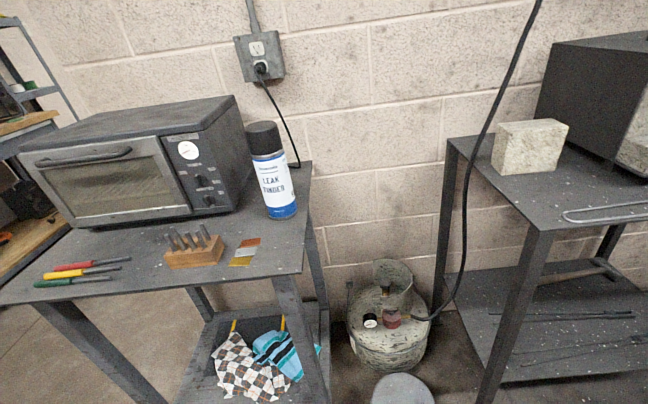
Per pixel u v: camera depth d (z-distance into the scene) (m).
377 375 1.183
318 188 1.006
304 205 0.703
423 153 0.945
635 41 0.602
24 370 1.405
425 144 0.928
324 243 1.142
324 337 1.126
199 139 0.591
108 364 0.723
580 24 0.758
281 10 0.725
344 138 0.910
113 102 0.833
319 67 0.797
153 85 0.811
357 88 0.830
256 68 0.690
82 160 0.557
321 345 1.100
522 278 0.571
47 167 0.601
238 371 0.982
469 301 1.058
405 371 1.183
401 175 0.987
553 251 1.200
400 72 0.810
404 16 0.740
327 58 0.786
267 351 1.035
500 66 0.809
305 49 0.773
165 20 0.729
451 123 0.894
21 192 2.113
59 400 1.260
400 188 1.015
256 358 1.018
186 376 1.064
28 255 1.865
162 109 0.725
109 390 1.270
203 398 0.973
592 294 1.020
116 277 0.566
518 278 0.585
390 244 1.155
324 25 0.744
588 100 0.634
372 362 1.069
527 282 0.571
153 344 1.437
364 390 1.142
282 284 0.583
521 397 1.057
